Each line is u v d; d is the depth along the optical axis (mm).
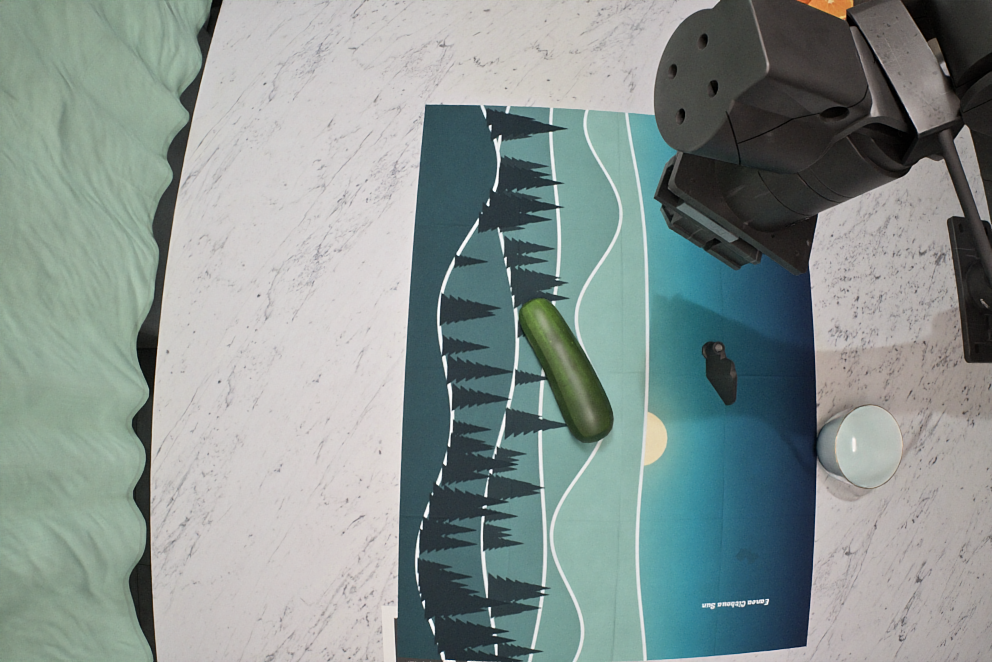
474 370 567
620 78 621
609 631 531
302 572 534
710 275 587
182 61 578
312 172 596
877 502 554
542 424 561
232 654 519
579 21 632
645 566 542
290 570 534
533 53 623
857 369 576
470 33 626
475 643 527
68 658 397
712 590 539
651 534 547
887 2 183
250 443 552
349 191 593
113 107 483
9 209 349
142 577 1317
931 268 596
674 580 540
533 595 536
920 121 182
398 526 544
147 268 558
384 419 559
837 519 551
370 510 546
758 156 212
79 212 437
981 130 180
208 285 576
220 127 604
